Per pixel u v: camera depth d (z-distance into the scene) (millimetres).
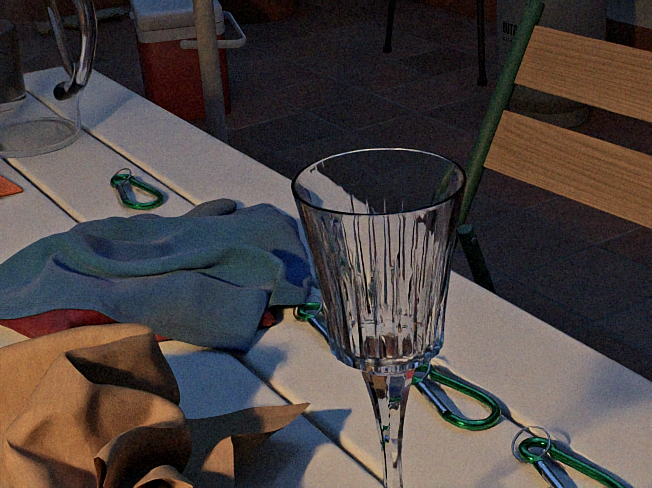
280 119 3460
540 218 2702
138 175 1128
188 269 889
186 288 856
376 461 683
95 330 686
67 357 626
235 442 641
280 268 859
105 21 4699
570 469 664
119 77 3967
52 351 686
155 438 604
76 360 631
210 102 2147
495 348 790
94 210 1056
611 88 1238
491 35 4150
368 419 723
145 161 1162
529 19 1332
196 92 3472
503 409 728
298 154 3185
